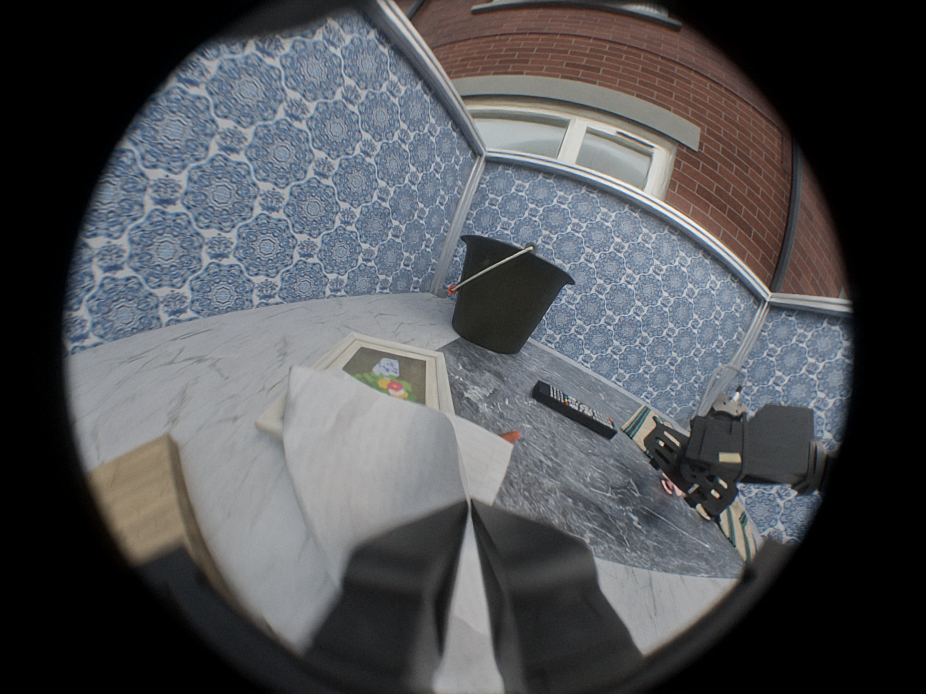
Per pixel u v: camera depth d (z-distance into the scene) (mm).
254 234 188
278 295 282
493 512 55
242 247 179
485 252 352
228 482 60
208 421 80
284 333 229
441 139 384
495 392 294
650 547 85
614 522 120
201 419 76
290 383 105
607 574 71
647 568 64
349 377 186
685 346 424
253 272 217
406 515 91
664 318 451
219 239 139
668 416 497
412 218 503
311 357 215
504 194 589
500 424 231
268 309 262
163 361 73
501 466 138
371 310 425
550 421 267
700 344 388
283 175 173
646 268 444
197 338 127
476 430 152
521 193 562
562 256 575
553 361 543
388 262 523
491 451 142
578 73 318
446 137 391
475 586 68
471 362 358
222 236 141
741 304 254
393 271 562
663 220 359
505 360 422
